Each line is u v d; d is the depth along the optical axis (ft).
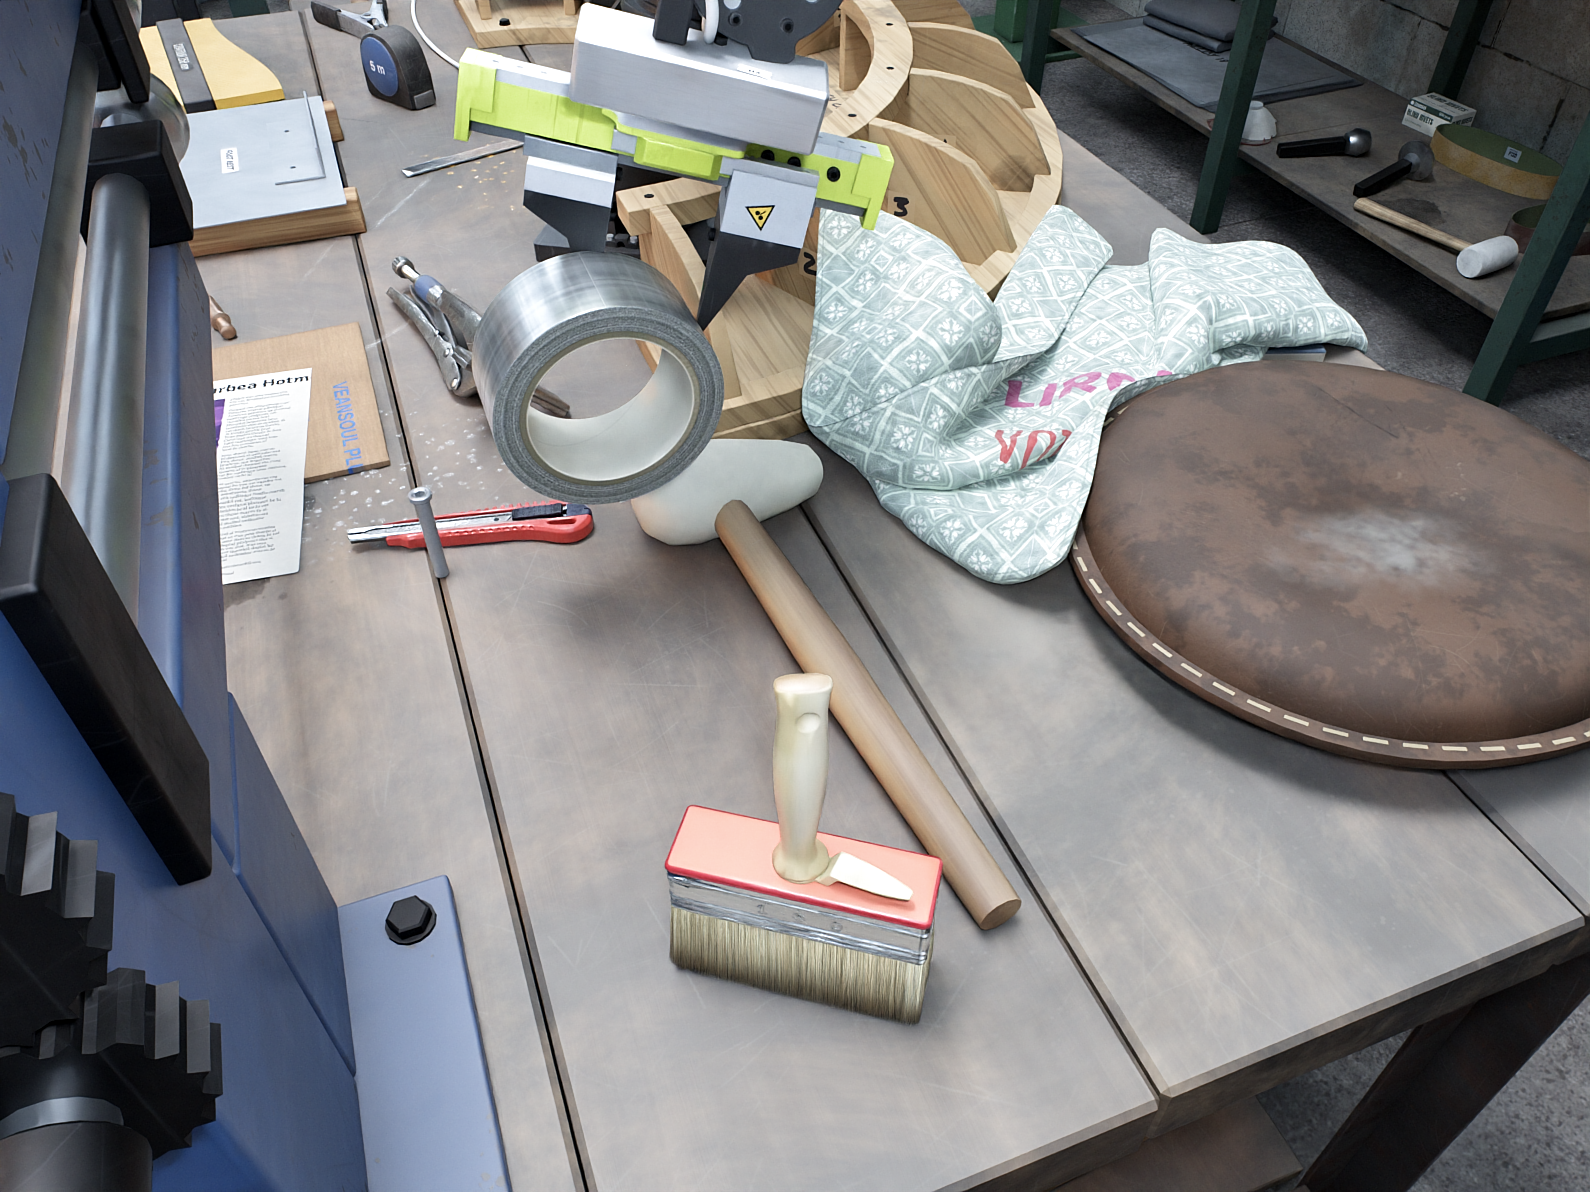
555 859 1.754
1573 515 1.970
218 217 3.050
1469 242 7.637
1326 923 1.667
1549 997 2.574
